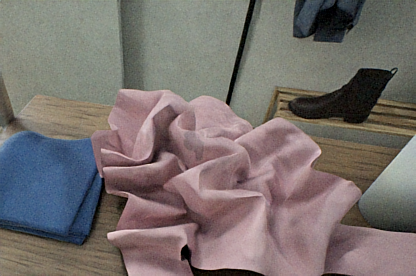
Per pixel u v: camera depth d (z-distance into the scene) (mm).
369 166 377
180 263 294
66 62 1437
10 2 1297
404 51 1144
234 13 1212
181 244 264
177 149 311
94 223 332
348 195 266
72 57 1408
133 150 347
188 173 273
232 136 386
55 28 1326
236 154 274
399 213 290
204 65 1403
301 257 272
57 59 1439
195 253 289
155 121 305
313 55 1242
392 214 296
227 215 286
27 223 317
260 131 341
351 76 1260
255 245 236
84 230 315
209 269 269
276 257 252
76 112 468
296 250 278
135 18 1336
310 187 298
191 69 1435
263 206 248
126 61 1500
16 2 1290
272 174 314
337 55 1218
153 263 292
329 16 1073
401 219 292
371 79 1040
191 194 280
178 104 297
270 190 318
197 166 270
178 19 1289
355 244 283
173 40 1359
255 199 256
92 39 1315
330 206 269
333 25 1063
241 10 1198
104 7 1201
